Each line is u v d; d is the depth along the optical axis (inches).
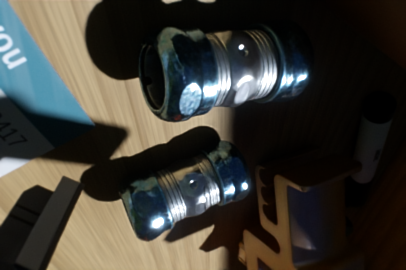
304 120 7.76
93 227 6.87
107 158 5.69
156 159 6.30
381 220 14.10
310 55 4.62
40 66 4.00
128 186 5.72
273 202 8.20
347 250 8.15
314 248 7.81
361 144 9.21
